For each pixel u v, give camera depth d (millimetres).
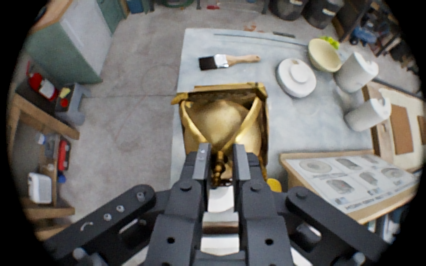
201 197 77
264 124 143
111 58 1627
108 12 1401
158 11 1843
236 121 126
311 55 610
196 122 132
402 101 677
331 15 1630
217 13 1855
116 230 54
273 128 591
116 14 1575
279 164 559
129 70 1589
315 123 605
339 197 311
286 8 1708
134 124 1445
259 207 65
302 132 593
